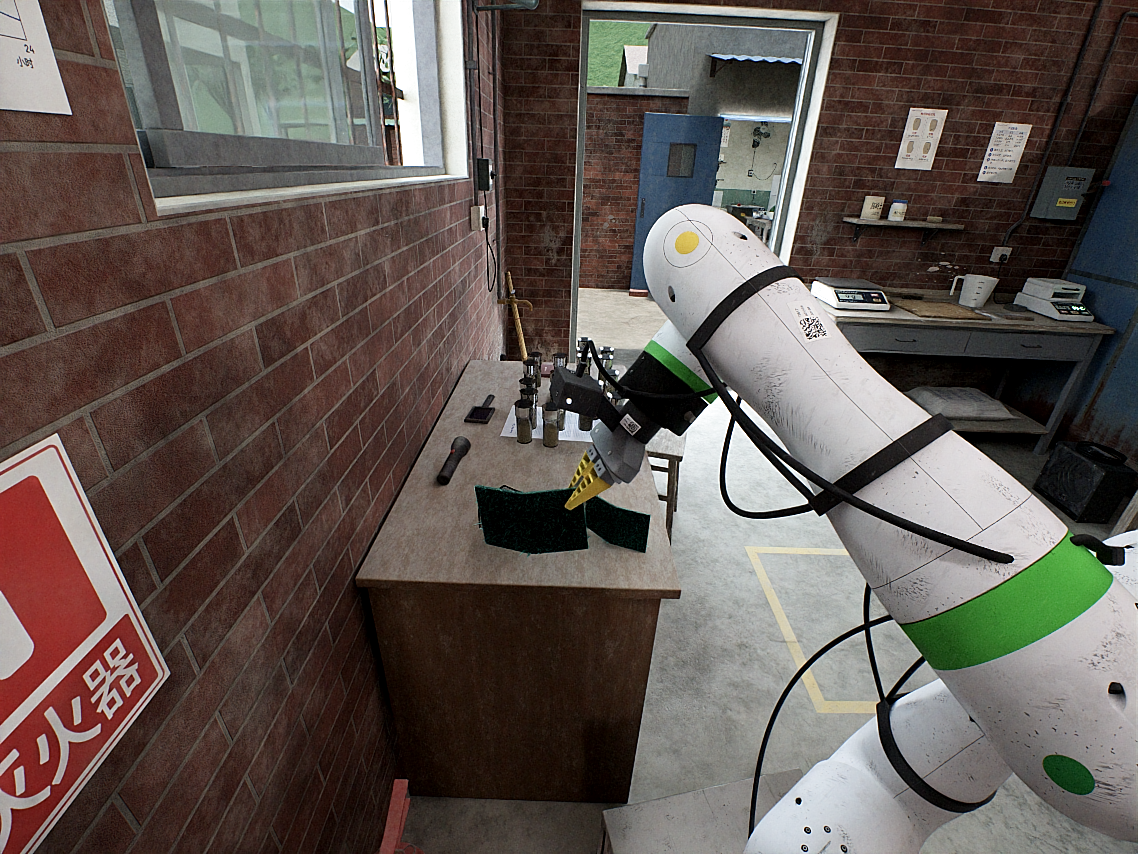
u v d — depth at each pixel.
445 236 1.585
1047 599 0.293
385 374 1.106
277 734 0.712
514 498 0.664
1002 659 0.300
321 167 0.989
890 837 0.553
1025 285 2.988
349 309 0.910
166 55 0.582
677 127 5.870
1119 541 0.415
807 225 3.033
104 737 0.428
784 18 2.697
